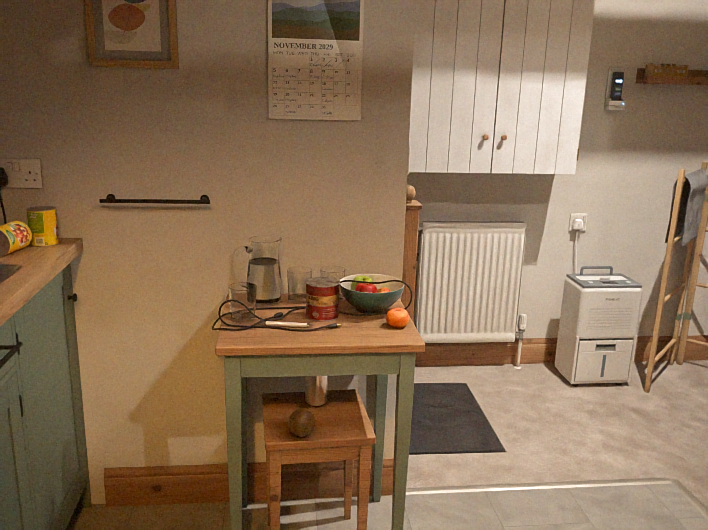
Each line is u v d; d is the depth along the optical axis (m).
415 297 3.315
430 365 3.404
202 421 2.204
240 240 2.056
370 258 2.117
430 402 3.003
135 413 2.171
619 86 3.104
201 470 2.238
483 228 3.161
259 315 1.892
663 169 3.278
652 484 2.445
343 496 2.319
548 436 2.756
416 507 2.274
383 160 2.038
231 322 1.832
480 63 2.828
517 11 2.787
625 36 3.083
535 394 3.125
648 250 3.385
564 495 2.364
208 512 2.217
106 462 2.206
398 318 1.808
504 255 3.216
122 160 1.954
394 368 1.758
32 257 1.777
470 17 2.773
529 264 3.335
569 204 3.273
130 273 2.046
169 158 1.967
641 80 3.093
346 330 1.799
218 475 2.245
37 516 1.731
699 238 3.326
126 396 2.152
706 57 3.151
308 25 1.904
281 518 2.197
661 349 3.527
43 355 1.797
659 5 3.062
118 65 1.867
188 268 2.062
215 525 2.154
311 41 1.916
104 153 1.943
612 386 3.231
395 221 2.094
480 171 2.954
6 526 1.547
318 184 2.036
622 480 2.459
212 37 1.891
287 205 2.043
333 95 1.962
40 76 1.869
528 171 2.978
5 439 1.543
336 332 1.782
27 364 1.664
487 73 2.842
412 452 2.598
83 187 1.962
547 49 2.843
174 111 1.933
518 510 2.274
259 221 2.047
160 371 2.142
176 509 2.227
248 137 1.976
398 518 1.885
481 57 2.822
